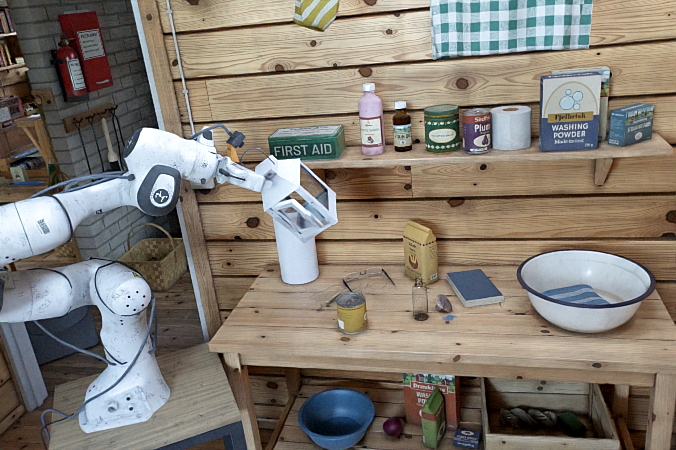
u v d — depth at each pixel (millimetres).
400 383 2170
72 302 1348
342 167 1723
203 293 2201
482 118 1605
